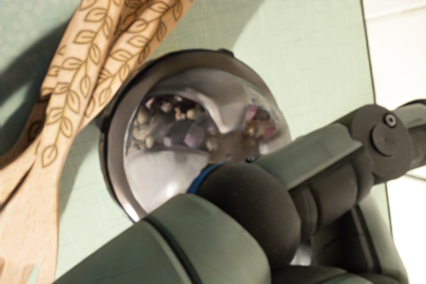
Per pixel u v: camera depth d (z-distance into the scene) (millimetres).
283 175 67
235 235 56
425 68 346
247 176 64
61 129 232
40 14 268
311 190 67
